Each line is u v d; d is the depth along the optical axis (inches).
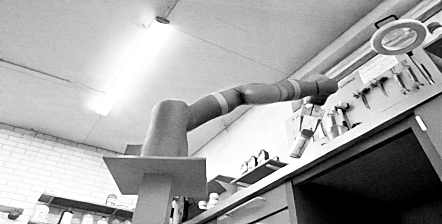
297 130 101.14
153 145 50.23
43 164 146.89
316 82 68.21
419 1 91.16
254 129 126.76
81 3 100.23
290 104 113.59
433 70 70.47
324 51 110.72
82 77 125.78
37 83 129.03
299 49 112.55
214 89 129.51
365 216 58.77
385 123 43.95
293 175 56.06
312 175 52.33
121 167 46.90
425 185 57.91
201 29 106.86
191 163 45.55
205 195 53.75
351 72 94.32
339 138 48.97
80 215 139.65
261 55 115.05
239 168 123.07
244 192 63.77
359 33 100.14
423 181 56.74
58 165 149.65
